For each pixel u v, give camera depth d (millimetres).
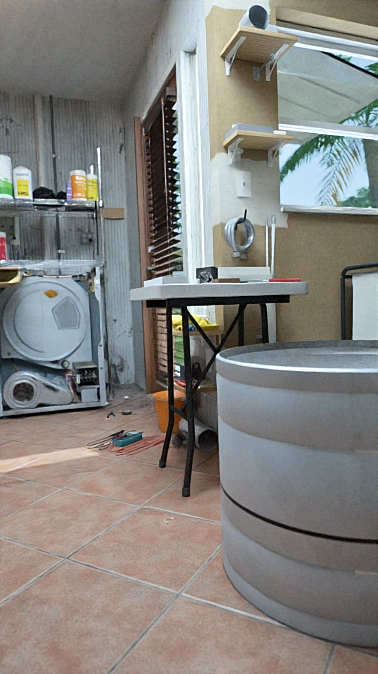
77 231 3850
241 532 1038
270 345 1440
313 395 869
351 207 2385
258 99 2062
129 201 3850
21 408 2895
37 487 1742
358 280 2155
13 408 2879
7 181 3062
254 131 1910
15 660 875
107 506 1554
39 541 1332
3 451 2207
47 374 3555
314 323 2231
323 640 899
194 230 2491
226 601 1032
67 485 1753
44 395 2940
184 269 2560
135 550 1265
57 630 956
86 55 3126
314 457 878
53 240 3791
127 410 2897
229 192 2043
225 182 2033
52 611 1017
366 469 845
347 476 855
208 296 1539
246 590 1029
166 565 1186
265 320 1730
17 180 3083
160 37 2729
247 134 1893
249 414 974
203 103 2141
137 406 3104
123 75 3422
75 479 1812
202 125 2170
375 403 833
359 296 2160
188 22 2264
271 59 1917
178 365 2707
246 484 1000
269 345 1438
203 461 1968
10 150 3640
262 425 946
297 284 1649
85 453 2135
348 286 2283
